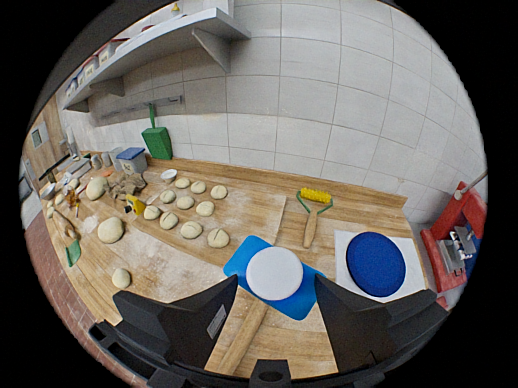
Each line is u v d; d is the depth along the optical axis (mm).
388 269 342
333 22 282
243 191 638
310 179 642
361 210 581
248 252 123
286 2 273
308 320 284
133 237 459
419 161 441
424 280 273
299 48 382
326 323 67
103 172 823
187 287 351
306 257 433
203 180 697
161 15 337
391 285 297
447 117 270
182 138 721
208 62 478
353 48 320
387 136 454
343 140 530
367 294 309
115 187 604
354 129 491
